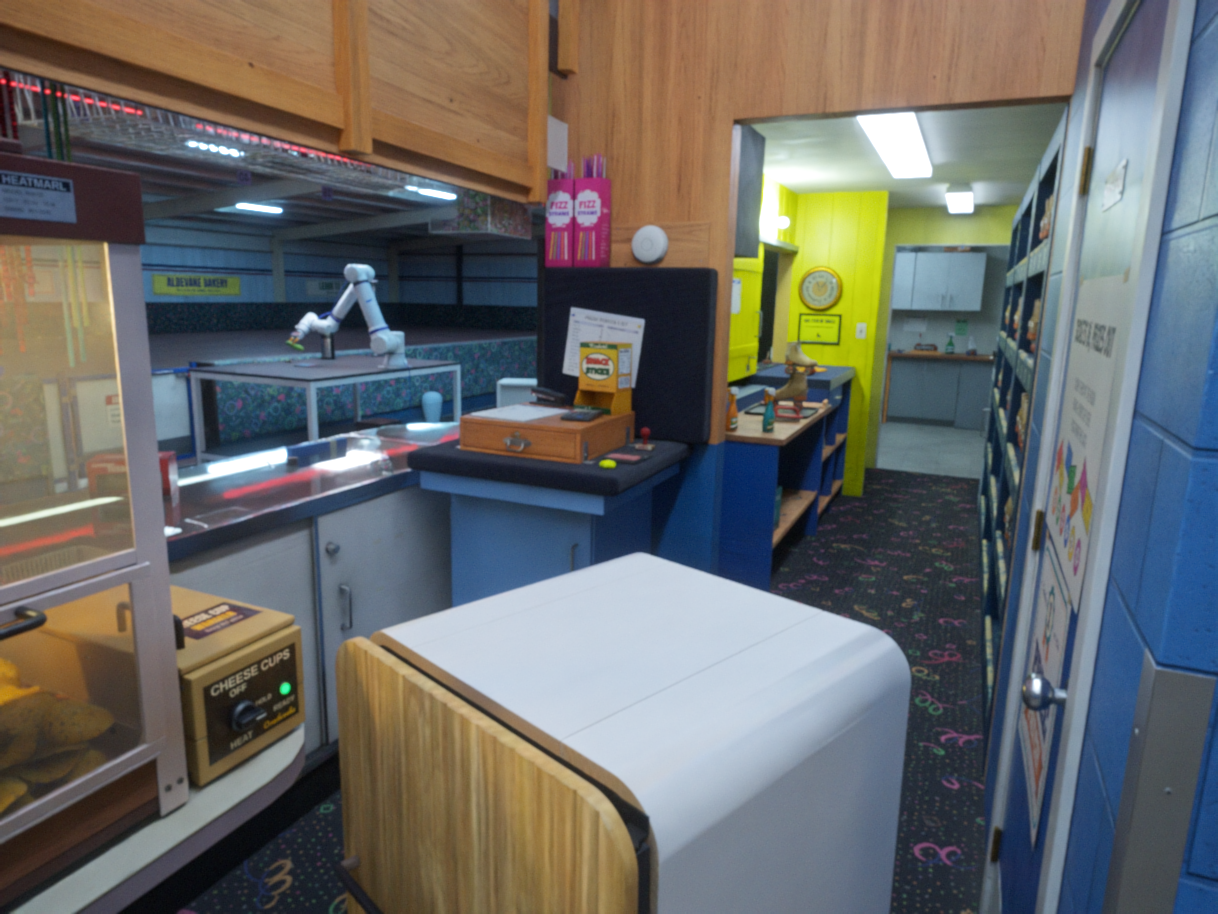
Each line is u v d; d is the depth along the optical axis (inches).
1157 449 32.12
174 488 89.67
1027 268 126.07
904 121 129.71
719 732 32.08
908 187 223.71
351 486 93.43
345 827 43.13
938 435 367.34
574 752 30.47
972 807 96.84
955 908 80.63
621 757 29.94
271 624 37.53
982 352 397.08
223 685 34.53
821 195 239.12
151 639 30.61
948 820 94.31
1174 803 29.19
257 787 34.61
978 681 129.15
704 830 29.45
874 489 259.25
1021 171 192.59
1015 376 129.25
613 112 107.48
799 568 181.51
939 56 90.12
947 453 323.95
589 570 50.70
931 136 154.27
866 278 237.65
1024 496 88.93
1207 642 27.96
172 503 224.18
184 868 78.03
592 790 27.92
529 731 32.49
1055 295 79.34
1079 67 80.60
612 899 27.04
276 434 296.67
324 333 259.74
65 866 28.83
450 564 114.09
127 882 29.31
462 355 399.10
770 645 39.94
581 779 28.53
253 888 81.23
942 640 144.52
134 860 30.03
